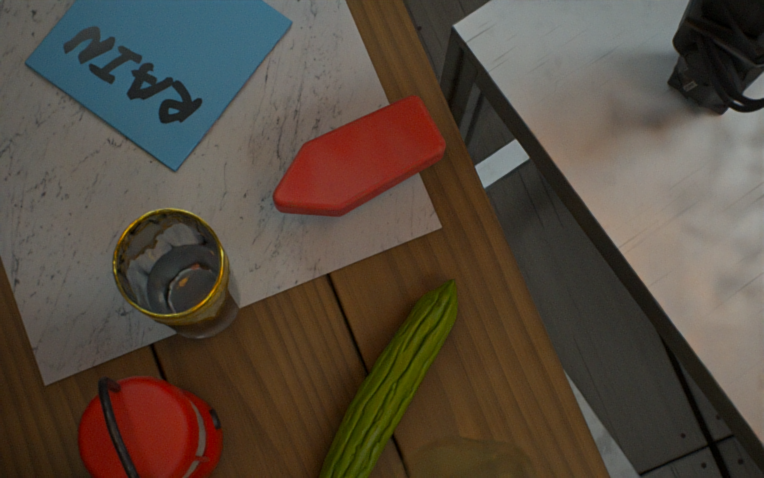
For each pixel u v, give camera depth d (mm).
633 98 948
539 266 1731
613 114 945
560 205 1752
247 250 853
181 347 838
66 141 869
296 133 873
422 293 849
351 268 852
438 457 823
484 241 858
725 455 1676
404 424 829
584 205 929
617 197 930
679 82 941
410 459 823
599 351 1705
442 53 1802
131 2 888
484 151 1769
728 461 1674
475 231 859
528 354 840
